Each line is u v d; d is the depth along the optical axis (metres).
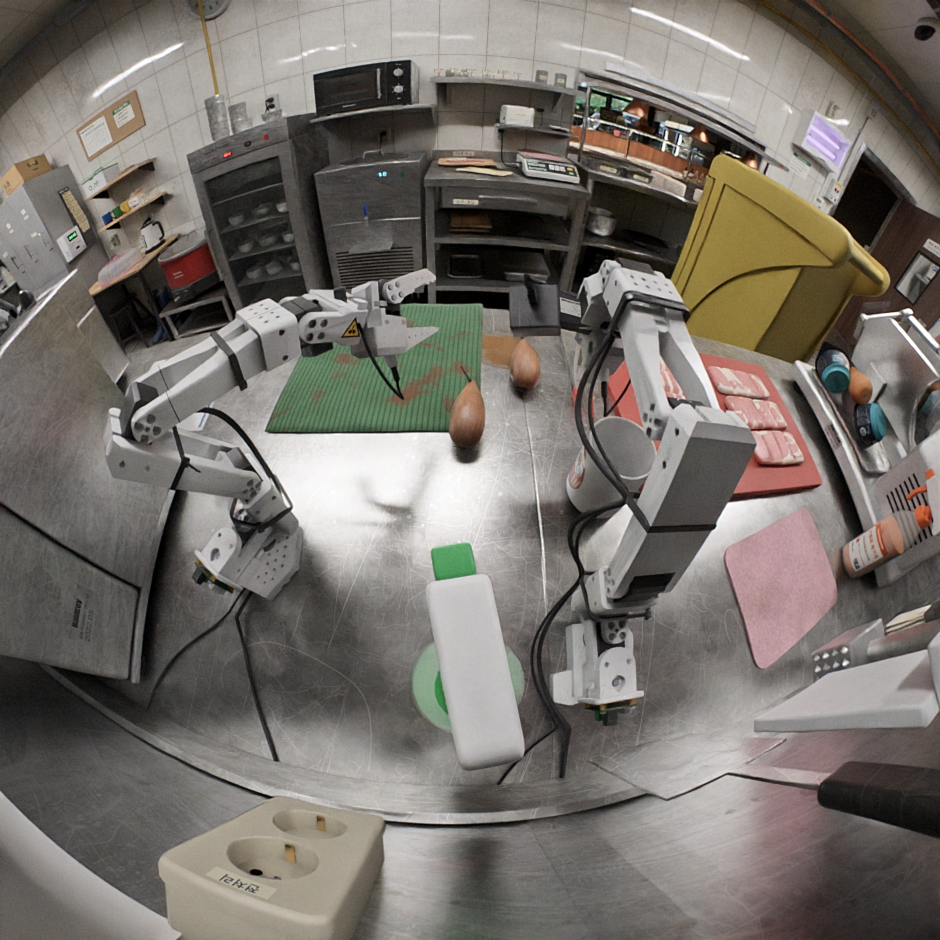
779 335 1.026
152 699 0.241
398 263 1.754
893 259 0.992
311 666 0.301
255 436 0.447
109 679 0.235
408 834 0.151
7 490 0.107
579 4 0.550
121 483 0.270
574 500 0.388
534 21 0.684
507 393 0.495
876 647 0.100
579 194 1.245
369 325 0.281
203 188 1.006
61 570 0.164
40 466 0.147
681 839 0.092
